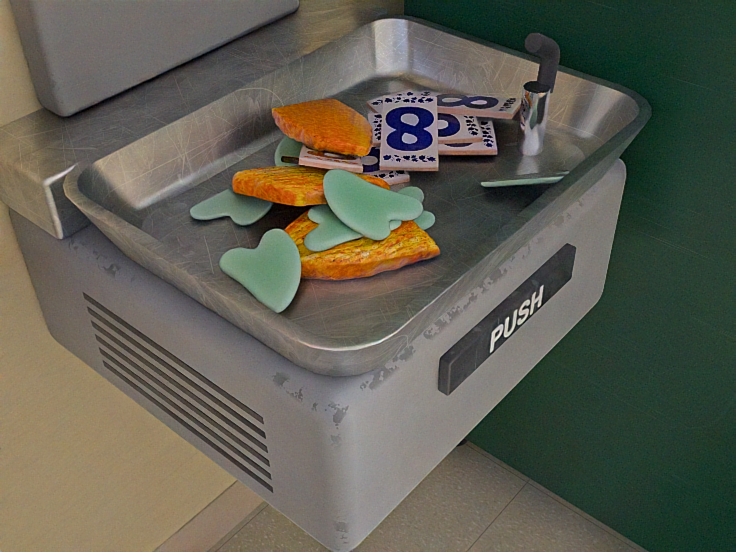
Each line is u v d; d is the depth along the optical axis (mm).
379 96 968
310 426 664
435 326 714
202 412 787
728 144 894
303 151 795
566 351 1201
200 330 717
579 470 1311
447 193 825
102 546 1210
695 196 949
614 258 1065
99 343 872
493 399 867
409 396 715
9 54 806
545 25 964
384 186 782
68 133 814
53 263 844
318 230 733
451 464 1541
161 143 821
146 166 813
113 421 1122
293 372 671
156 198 819
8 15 790
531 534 1432
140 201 812
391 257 729
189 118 840
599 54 939
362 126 853
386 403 688
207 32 916
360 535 755
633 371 1138
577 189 781
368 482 723
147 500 1245
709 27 846
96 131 816
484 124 897
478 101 914
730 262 961
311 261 724
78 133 813
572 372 1214
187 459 1278
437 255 755
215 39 928
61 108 822
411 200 754
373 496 742
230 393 728
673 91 904
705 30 850
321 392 656
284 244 724
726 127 886
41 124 827
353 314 700
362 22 988
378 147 877
